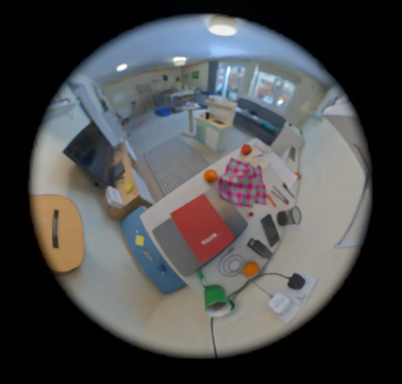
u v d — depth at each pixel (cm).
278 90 97.4
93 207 37.5
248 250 25.3
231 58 86.2
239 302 12.5
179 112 255.2
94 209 37.8
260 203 33.9
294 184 39.8
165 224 27.9
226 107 92.7
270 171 43.0
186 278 20.5
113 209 55.0
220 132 107.4
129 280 26.5
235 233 27.0
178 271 21.7
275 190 37.2
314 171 28.7
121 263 32.6
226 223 28.7
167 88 287.4
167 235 26.2
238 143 169.3
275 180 40.2
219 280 20.2
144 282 34.7
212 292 15.0
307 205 23.8
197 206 30.2
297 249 15.0
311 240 11.8
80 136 21.7
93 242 22.9
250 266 19.3
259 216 31.4
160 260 46.1
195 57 105.3
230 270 21.8
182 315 13.2
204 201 31.1
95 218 35.0
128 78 124.6
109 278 16.1
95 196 44.5
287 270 12.0
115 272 22.9
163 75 206.3
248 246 25.7
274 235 26.4
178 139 166.7
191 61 140.7
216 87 218.5
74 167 25.1
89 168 31.0
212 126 109.1
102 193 56.1
